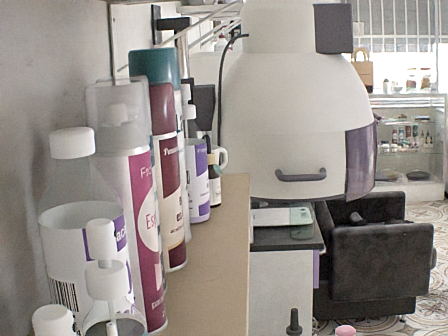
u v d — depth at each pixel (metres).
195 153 0.708
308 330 1.774
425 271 2.575
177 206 0.582
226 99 1.151
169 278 0.572
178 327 0.472
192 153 0.707
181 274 0.581
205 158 0.723
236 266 0.594
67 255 0.353
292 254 1.710
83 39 0.677
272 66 1.097
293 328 1.359
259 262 1.722
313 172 1.078
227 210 0.782
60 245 0.353
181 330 0.466
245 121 1.103
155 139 0.552
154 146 0.553
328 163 1.079
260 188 1.112
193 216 0.726
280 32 1.097
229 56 1.600
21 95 0.483
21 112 0.483
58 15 0.583
